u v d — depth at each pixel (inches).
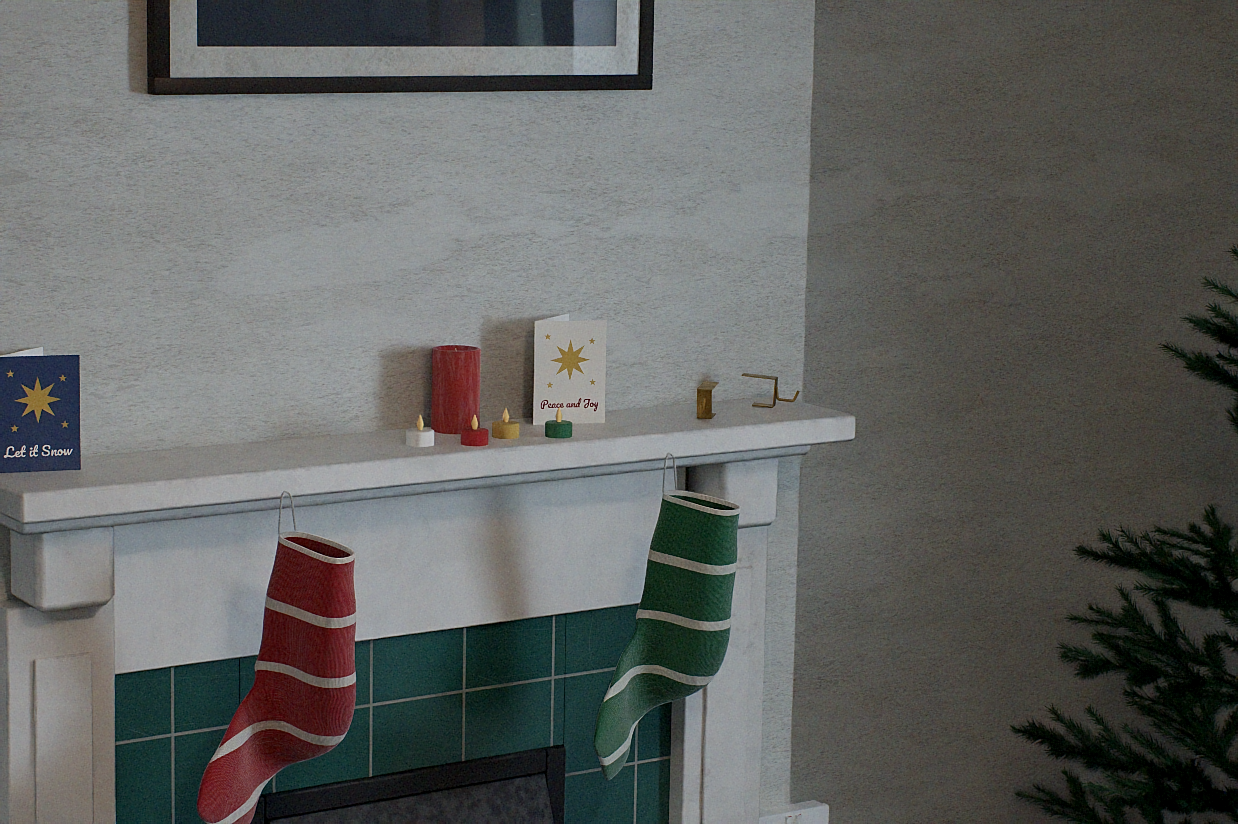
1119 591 187.97
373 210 149.72
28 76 137.77
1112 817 192.33
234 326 146.10
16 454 137.46
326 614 138.83
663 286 161.14
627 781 164.36
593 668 161.77
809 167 165.81
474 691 157.36
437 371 150.87
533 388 157.15
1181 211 200.13
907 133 184.89
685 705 164.38
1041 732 185.51
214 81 142.37
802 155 165.39
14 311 139.16
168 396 144.57
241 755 141.20
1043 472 196.34
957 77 186.59
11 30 136.94
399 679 154.45
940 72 185.71
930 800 194.90
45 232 139.47
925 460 190.01
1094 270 196.22
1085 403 197.63
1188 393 203.26
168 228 143.17
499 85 151.87
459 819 156.74
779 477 168.01
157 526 143.79
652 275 160.59
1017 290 192.43
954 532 192.47
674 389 162.66
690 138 160.66
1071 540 198.84
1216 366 173.18
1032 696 198.95
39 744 141.16
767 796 171.16
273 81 144.23
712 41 160.53
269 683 141.89
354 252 149.45
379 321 150.93
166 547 144.25
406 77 148.57
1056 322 194.92
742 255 163.99
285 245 147.07
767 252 164.99
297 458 142.95
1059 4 190.71
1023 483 195.42
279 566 139.57
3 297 138.73
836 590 187.28
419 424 147.39
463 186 152.64
